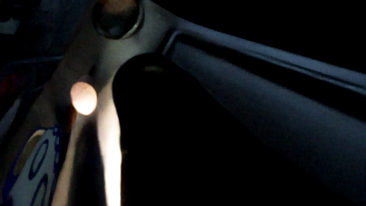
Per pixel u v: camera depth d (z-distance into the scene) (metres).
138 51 0.241
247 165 0.091
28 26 2.254
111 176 0.215
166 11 0.229
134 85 0.137
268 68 0.154
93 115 0.248
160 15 0.236
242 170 0.092
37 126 0.337
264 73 0.159
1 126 0.482
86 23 0.346
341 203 0.058
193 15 0.770
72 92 0.223
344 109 0.150
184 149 0.103
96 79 0.256
